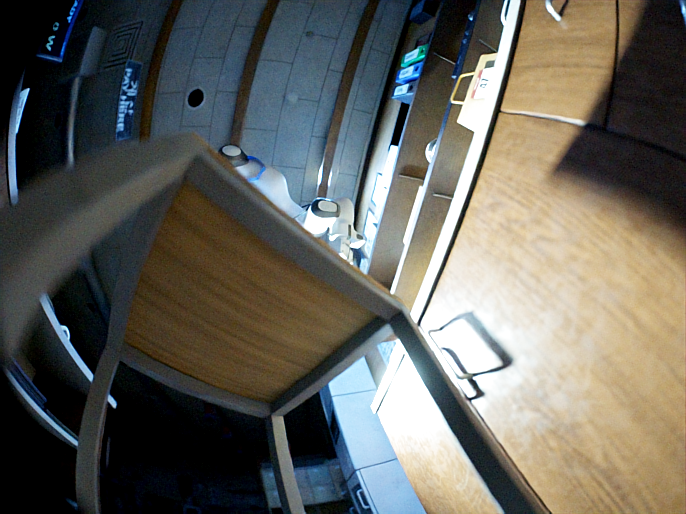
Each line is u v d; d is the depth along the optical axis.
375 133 1.967
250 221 0.241
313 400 3.754
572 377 0.229
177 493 2.184
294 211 0.885
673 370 0.109
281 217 0.273
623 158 0.182
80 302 1.142
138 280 0.219
